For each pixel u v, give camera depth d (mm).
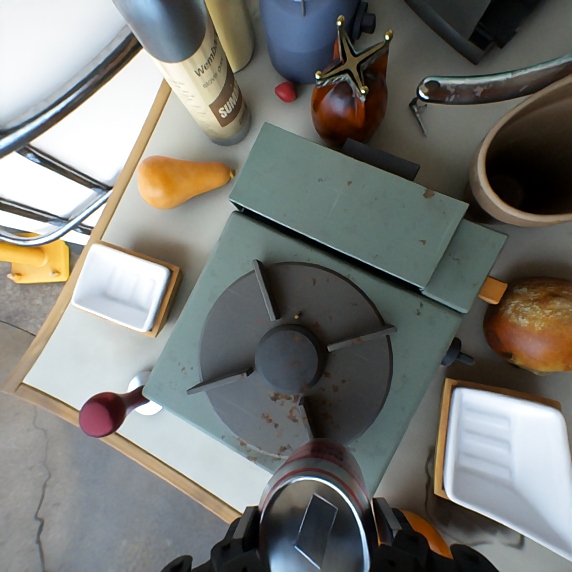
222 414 319
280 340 299
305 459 178
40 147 651
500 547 350
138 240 433
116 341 430
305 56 361
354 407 300
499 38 353
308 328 311
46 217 768
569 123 302
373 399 297
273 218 306
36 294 1431
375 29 398
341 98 313
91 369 433
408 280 284
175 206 397
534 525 308
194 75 296
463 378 360
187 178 377
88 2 546
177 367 332
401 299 301
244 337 321
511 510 313
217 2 347
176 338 334
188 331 332
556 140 315
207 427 323
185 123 432
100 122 668
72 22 550
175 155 431
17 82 571
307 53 357
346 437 299
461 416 338
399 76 390
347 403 301
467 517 353
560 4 372
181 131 432
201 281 333
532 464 318
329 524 154
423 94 299
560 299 300
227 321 324
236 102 360
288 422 309
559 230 355
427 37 388
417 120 380
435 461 332
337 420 301
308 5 328
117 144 731
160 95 439
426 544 133
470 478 330
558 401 315
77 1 541
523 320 309
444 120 379
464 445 336
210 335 325
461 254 295
